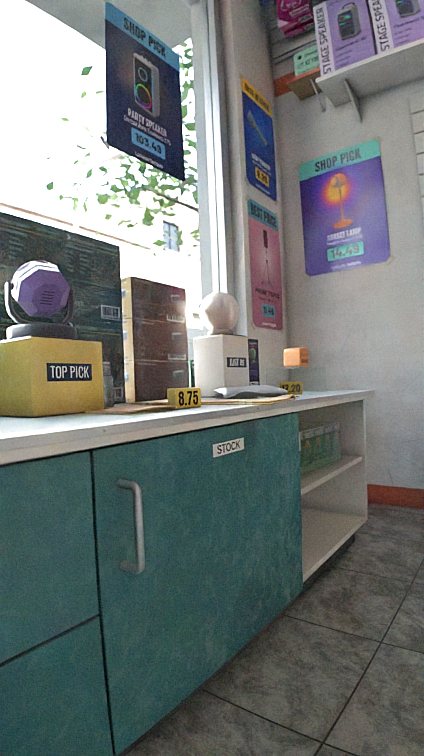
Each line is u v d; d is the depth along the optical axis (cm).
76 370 76.0
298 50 206.6
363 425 147.4
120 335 114.4
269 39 217.9
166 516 61.8
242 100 190.3
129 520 56.0
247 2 200.1
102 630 51.8
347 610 103.1
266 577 85.1
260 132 202.4
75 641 48.2
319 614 102.2
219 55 187.0
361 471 148.2
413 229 179.5
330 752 59.4
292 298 216.5
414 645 85.6
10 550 42.5
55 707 45.2
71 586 48.3
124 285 118.3
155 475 60.2
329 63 176.9
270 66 216.5
